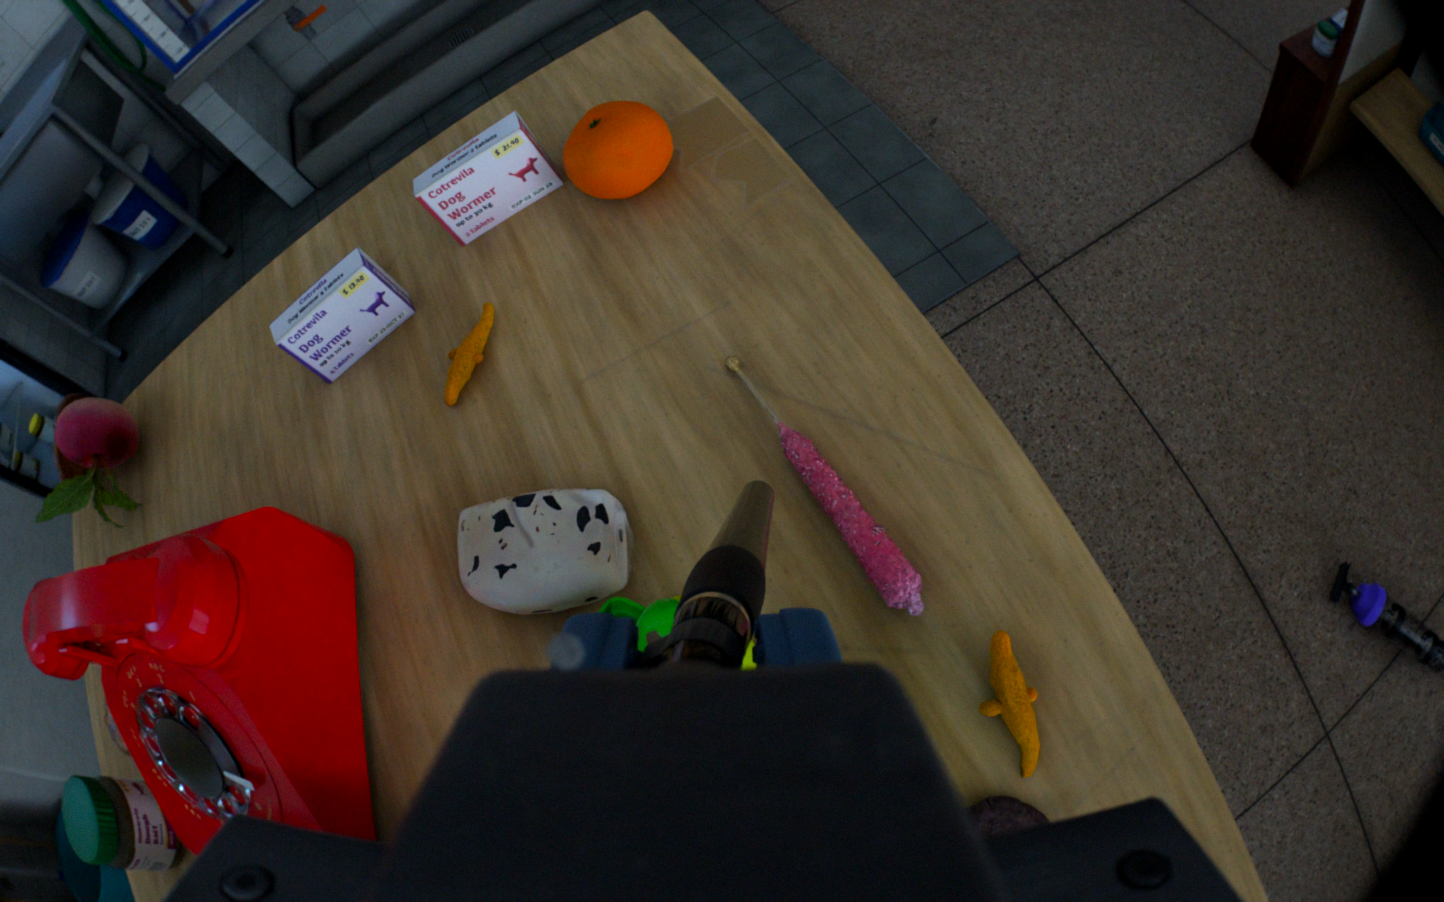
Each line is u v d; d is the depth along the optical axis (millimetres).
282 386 516
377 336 491
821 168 1498
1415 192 1027
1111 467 1118
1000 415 1211
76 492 484
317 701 361
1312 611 902
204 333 581
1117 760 277
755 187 448
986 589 327
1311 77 909
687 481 392
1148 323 1178
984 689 311
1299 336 1062
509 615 394
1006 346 1250
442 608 407
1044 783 285
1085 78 1400
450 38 2071
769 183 446
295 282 557
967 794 295
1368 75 897
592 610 381
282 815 331
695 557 376
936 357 376
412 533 431
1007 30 1510
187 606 272
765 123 1588
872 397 378
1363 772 752
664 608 256
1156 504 1070
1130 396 1146
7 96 1506
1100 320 1210
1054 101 1401
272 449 496
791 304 411
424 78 1902
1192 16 1377
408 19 2238
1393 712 763
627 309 442
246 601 301
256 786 323
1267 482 1008
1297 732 840
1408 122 863
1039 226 1310
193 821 354
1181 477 1070
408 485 445
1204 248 1185
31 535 1462
